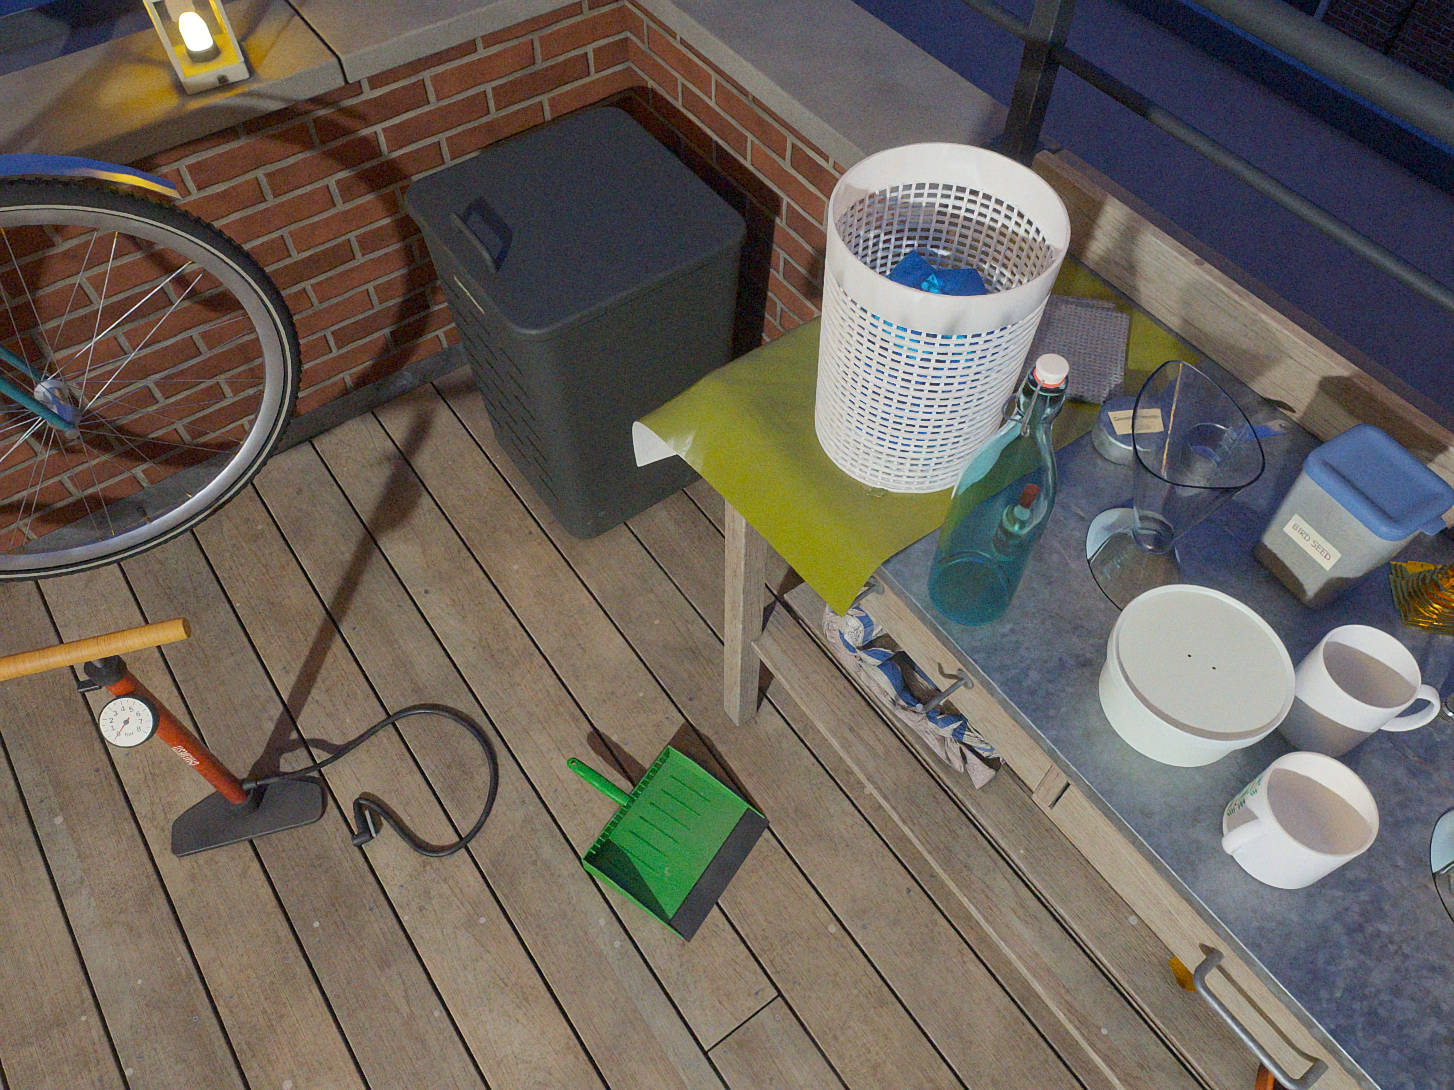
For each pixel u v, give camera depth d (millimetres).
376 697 1938
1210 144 1321
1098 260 1289
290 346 1659
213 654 1981
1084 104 2997
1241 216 2726
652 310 1718
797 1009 1641
